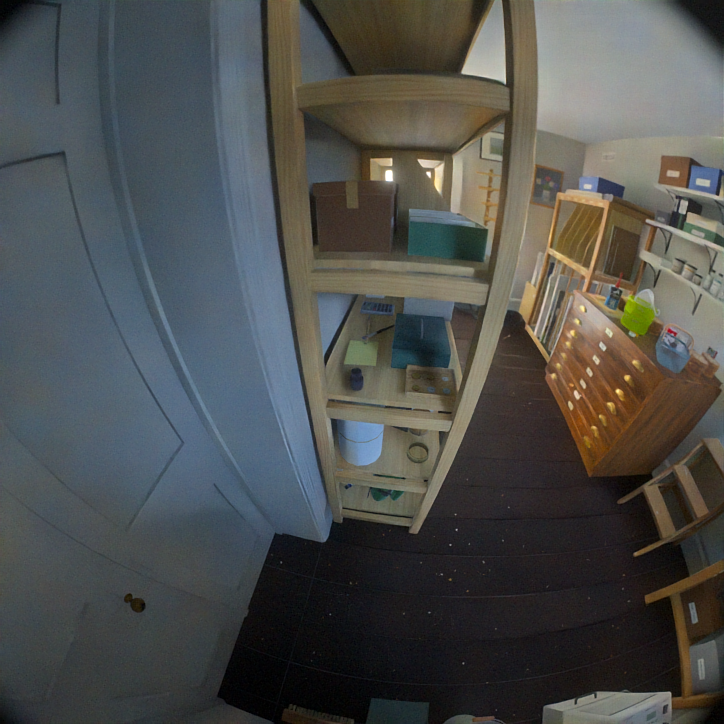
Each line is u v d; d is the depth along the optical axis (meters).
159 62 0.178
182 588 0.548
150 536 0.473
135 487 0.460
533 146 0.281
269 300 0.471
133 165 0.291
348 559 1.133
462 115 0.421
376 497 1.190
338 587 1.021
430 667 0.693
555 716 0.325
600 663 0.472
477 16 0.273
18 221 0.171
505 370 2.258
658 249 1.186
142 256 0.396
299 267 0.504
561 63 0.611
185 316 0.475
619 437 1.076
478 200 2.583
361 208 0.508
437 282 0.478
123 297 0.402
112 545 0.362
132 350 0.443
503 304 0.464
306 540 1.213
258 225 0.389
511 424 1.757
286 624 0.871
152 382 0.505
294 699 0.592
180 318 0.481
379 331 1.016
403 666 0.711
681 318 1.045
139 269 0.409
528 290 2.952
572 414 1.605
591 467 1.281
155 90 0.209
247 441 0.708
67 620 0.206
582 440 1.437
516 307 3.257
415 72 0.286
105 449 0.390
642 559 0.794
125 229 0.358
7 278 0.180
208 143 0.271
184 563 0.589
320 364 0.664
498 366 2.309
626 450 1.118
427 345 0.815
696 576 0.384
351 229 0.541
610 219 1.378
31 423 0.241
